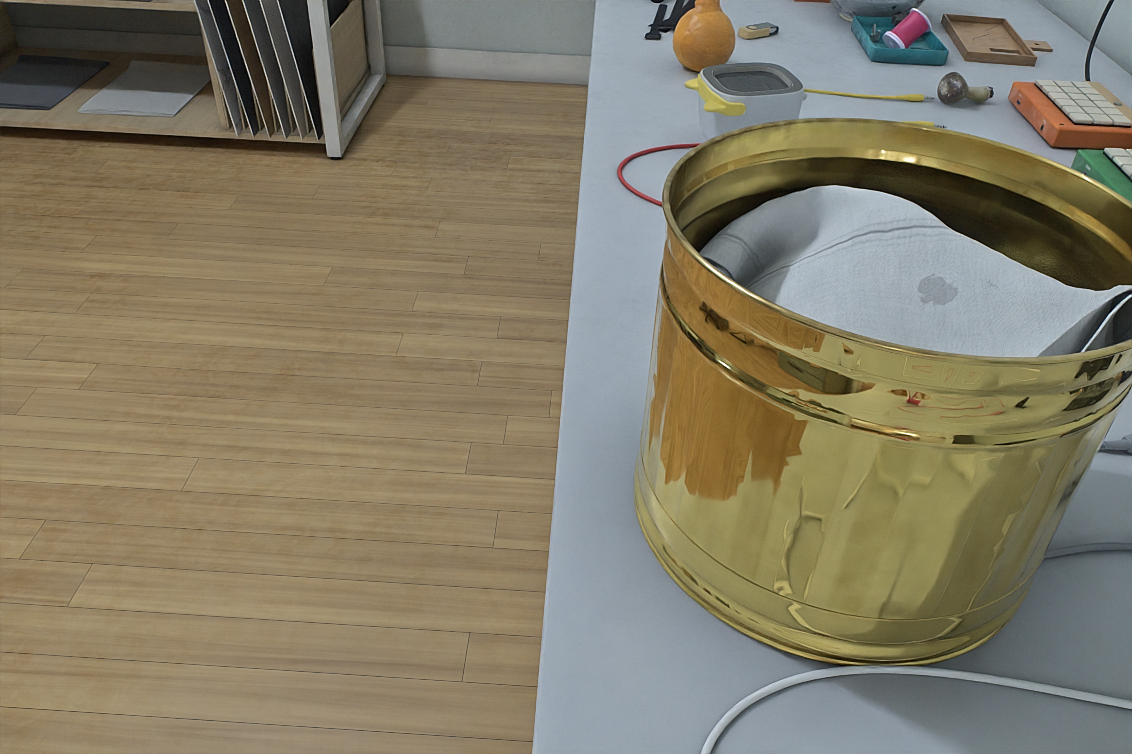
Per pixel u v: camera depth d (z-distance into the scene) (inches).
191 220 90.26
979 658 16.95
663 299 16.25
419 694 49.67
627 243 28.80
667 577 18.20
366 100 111.88
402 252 86.83
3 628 52.04
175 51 123.84
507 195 97.00
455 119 112.72
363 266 84.57
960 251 17.09
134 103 106.02
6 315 76.34
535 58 122.00
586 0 117.51
